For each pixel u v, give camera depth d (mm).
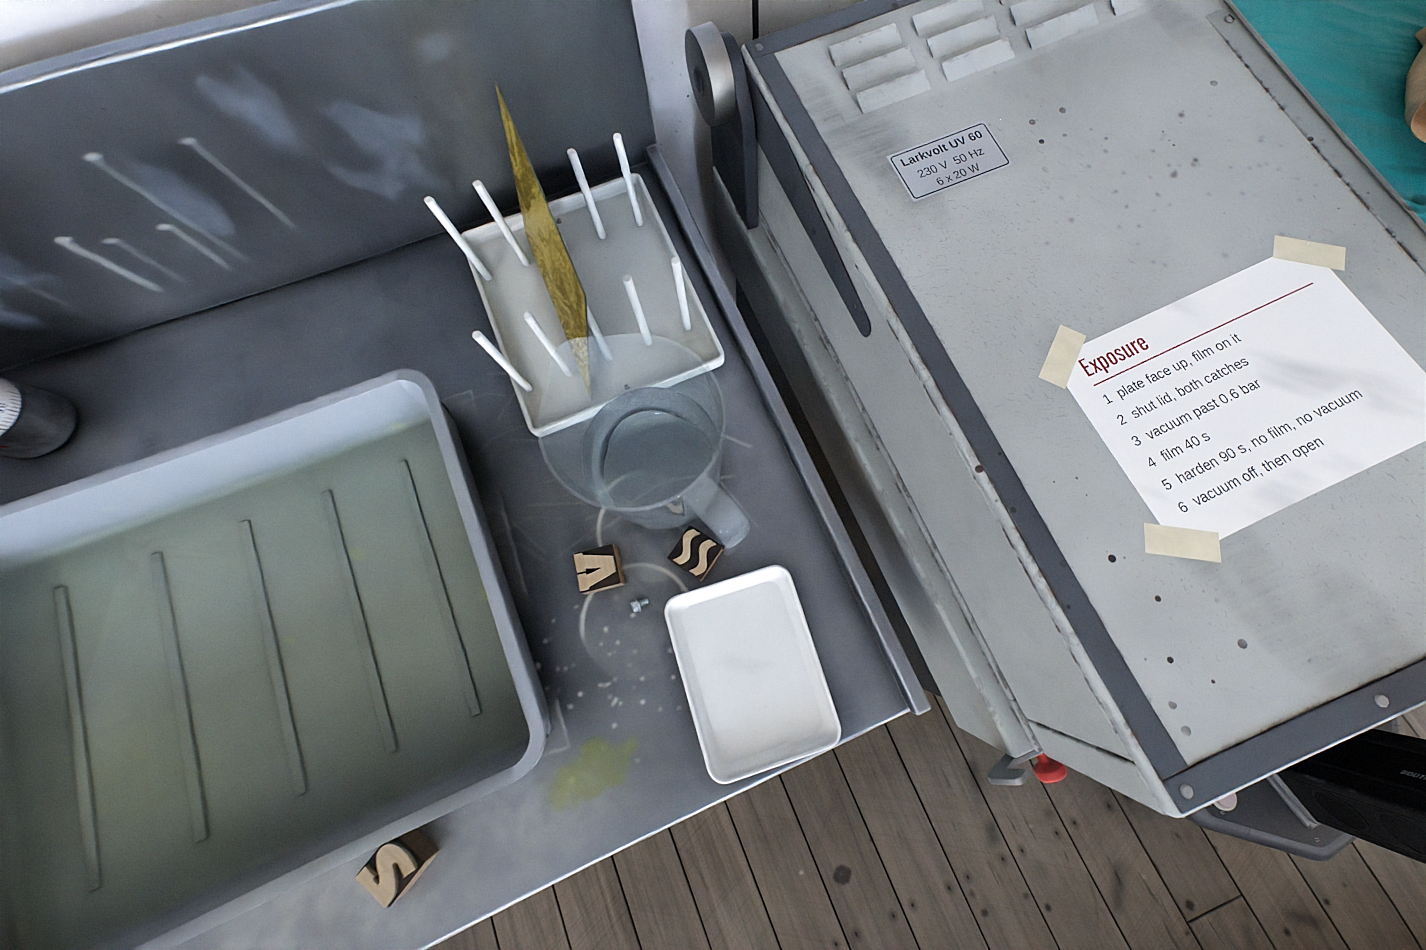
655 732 419
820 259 436
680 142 605
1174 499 331
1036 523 327
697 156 633
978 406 346
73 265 431
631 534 456
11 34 346
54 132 356
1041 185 387
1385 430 342
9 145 353
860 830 1201
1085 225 379
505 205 526
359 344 498
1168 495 332
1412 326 359
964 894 1176
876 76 409
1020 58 414
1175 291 366
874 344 405
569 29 409
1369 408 345
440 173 470
